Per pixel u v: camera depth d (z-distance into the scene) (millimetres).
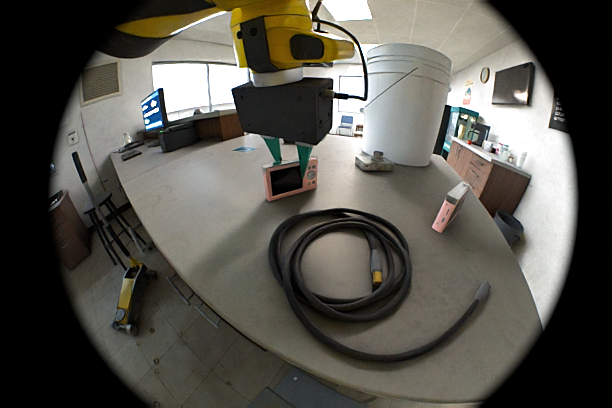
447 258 165
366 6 1209
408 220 234
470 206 269
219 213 240
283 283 136
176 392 331
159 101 725
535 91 538
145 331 556
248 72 3225
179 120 848
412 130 404
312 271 162
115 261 913
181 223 213
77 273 579
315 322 116
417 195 302
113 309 556
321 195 293
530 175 786
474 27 808
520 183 883
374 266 154
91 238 1026
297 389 494
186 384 395
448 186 349
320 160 460
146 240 1240
